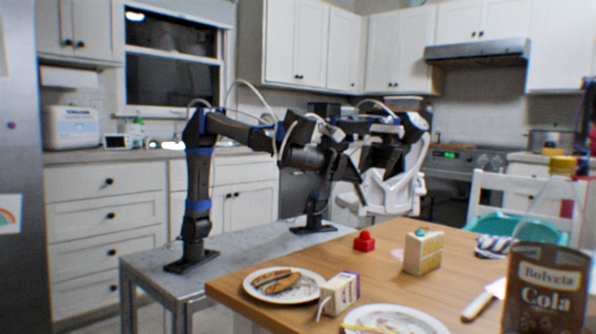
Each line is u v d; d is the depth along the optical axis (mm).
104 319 2096
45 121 1814
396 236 1252
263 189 2737
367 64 3814
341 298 746
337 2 4017
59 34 1954
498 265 1025
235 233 1483
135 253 1234
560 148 2729
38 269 1577
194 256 1148
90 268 1921
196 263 1144
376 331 681
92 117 2024
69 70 2080
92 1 2045
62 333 1948
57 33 1946
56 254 1799
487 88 3383
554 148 2743
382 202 2692
